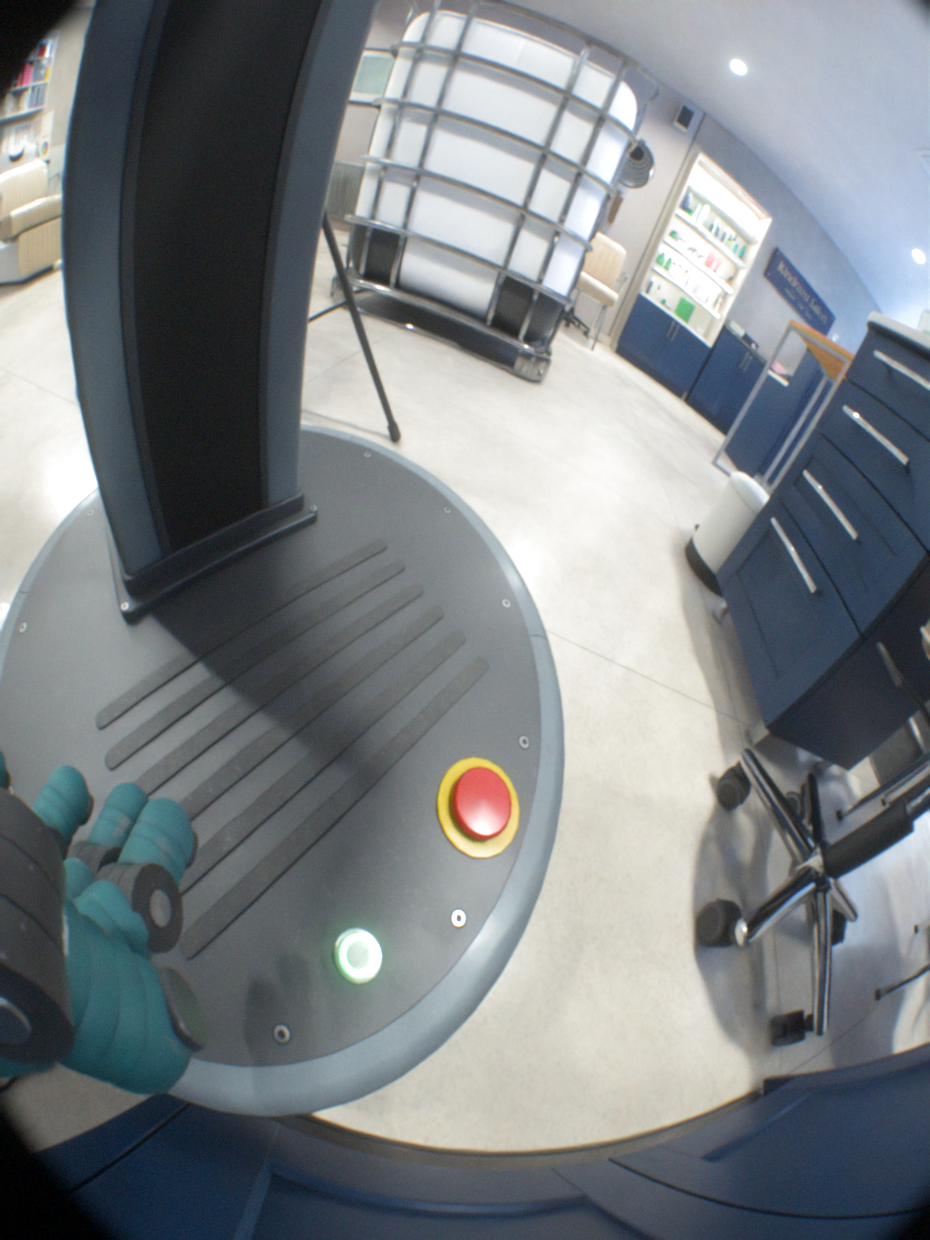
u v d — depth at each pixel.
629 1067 0.263
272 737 0.160
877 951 0.422
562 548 0.779
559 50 0.647
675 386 3.486
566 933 0.348
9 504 0.253
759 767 0.489
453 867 0.163
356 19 0.065
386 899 0.142
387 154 0.887
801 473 0.628
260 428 0.181
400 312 1.448
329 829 0.150
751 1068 0.266
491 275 1.186
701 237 2.681
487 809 0.177
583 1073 0.253
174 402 0.127
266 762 0.153
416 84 0.728
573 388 1.663
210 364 0.134
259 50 0.051
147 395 0.112
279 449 0.203
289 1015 0.096
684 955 0.363
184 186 0.071
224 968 0.094
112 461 0.110
